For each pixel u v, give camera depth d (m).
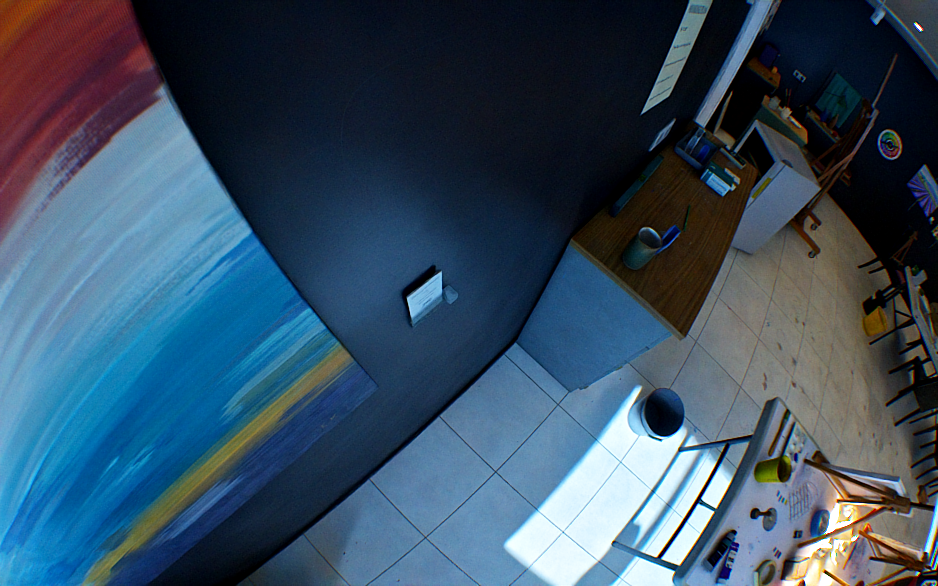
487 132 0.295
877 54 1.111
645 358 1.710
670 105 0.790
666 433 1.372
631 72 0.428
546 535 1.293
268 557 1.088
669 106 0.789
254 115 0.133
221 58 0.099
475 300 0.659
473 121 0.268
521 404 1.575
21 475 0.052
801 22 1.784
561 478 1.419
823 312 1.948
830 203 2.763
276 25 0.106
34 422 0.064
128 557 0.179
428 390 0.948
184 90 0.095
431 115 0.228
